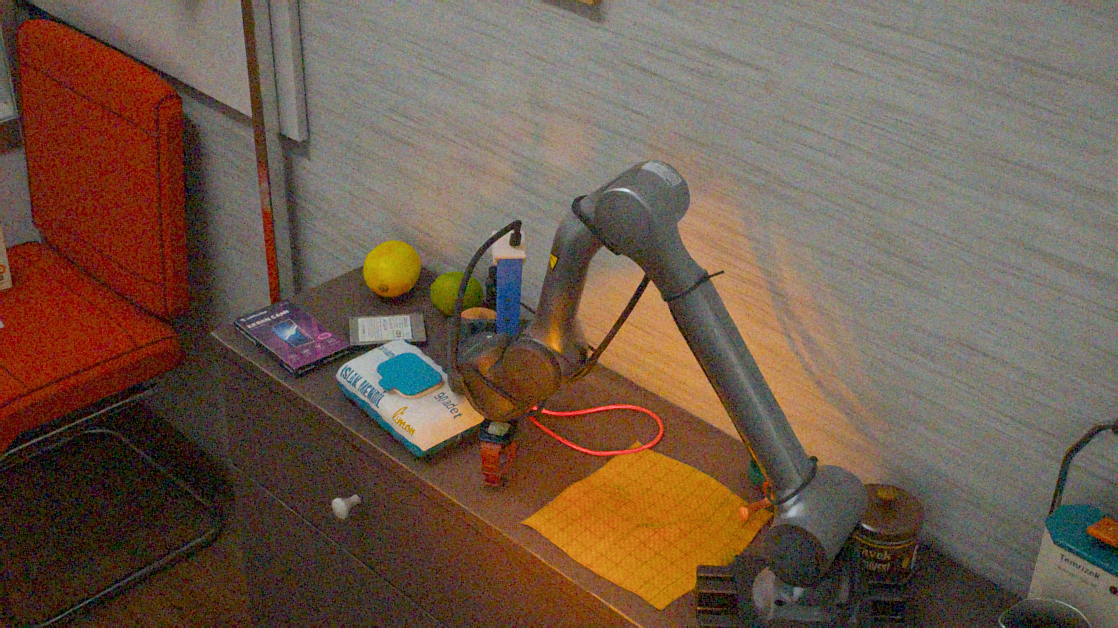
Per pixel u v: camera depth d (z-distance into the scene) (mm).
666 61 1604
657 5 1582
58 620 2523
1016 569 1522
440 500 1657
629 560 1556
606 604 1500
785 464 1353
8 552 2698
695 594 1497
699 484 1669
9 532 2745
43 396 2314
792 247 1575
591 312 1857
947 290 1451
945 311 1462
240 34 2161
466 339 1634
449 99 1900
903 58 1386
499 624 1675
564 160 1785
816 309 1584
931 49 1361
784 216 1566
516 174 1860
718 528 1604
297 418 1837
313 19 2050
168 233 2386
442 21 1851
